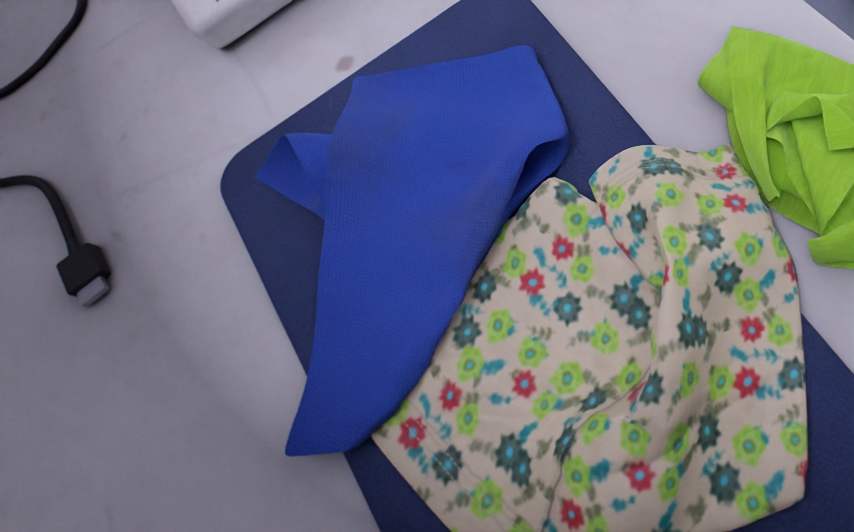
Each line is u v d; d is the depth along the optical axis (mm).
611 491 325
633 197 390
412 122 448
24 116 493
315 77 488
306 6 519
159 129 478
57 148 478
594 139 442
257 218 436
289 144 445
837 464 347
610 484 326
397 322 392
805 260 399
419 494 354
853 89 444
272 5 504
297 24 511
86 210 454
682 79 462
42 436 389
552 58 474
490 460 359
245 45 506
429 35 491
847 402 360
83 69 508
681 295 350
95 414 392
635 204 387
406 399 376
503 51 470
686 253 365
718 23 481
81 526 365
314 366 389
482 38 486
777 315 379
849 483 343
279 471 371
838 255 385
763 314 378
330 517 358
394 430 370
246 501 365
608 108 452
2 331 419
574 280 393
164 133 476
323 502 362
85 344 412
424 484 356
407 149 440
